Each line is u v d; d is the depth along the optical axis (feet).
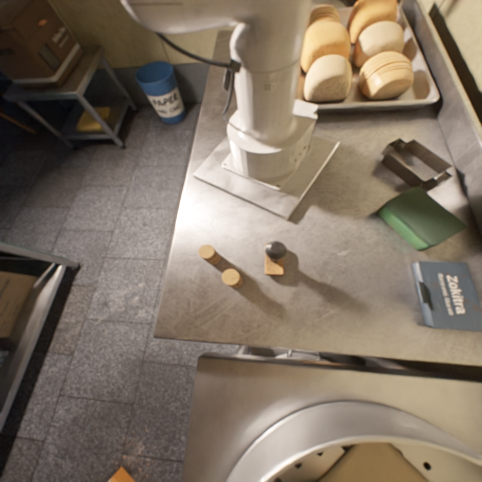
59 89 3.994
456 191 1.135
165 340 3.574
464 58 1.429
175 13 0.563
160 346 3.545
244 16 0.595
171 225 4.411
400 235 1.073
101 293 3.992
